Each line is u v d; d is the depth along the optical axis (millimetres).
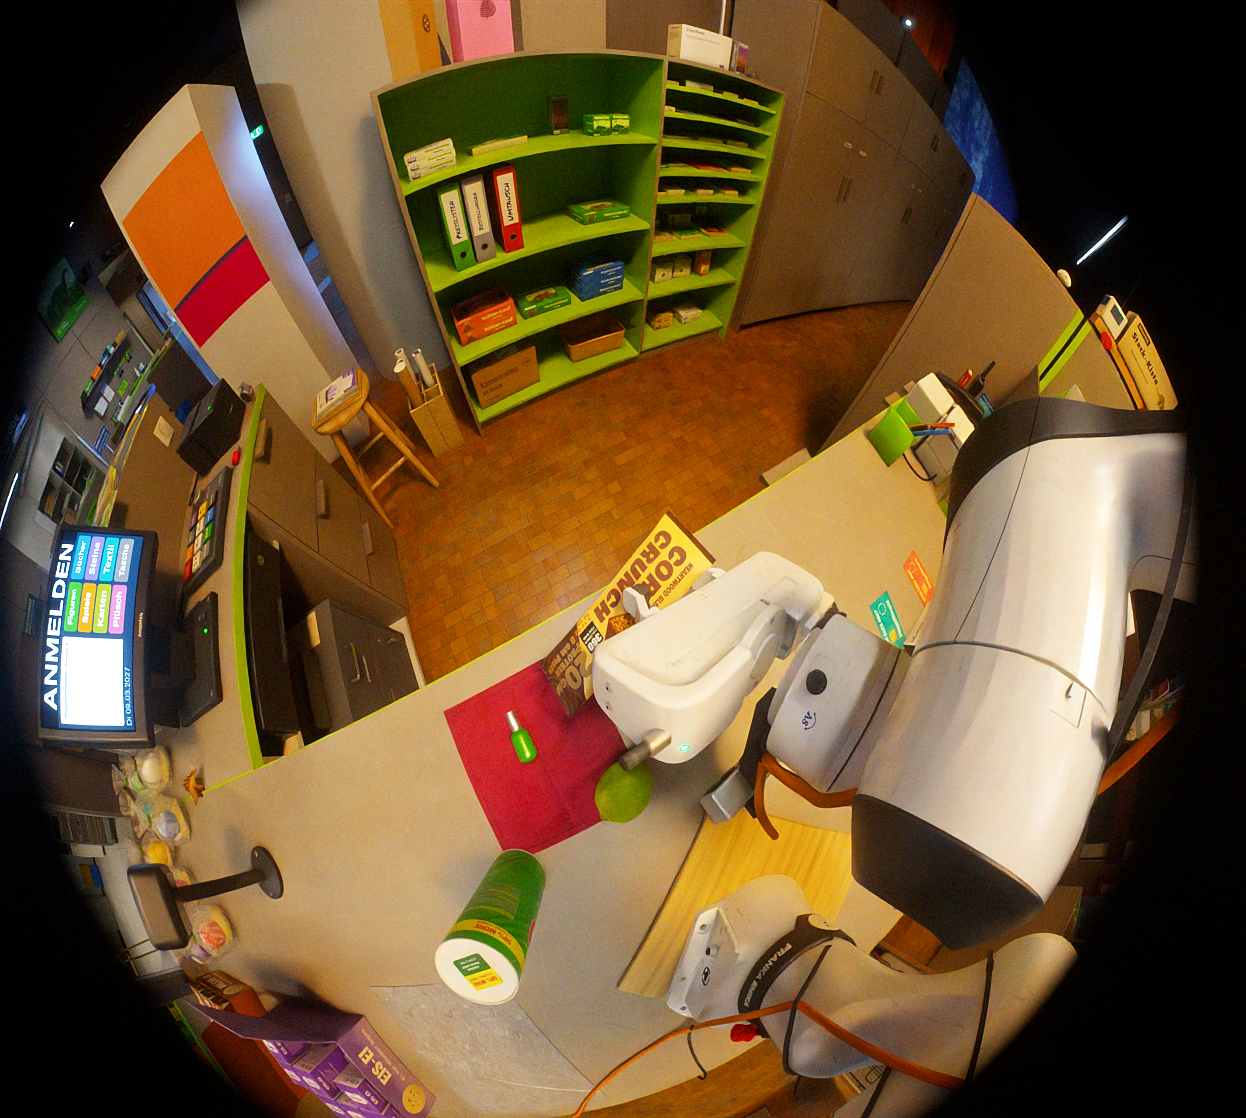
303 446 856
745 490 1589
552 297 1392
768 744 163
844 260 1723
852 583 423
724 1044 173
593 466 1633
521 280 1470
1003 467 58
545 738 361
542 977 242
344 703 738
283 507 675
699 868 294
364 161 744
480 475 1623
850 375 1966
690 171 988
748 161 1059
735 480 1609
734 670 165
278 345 994
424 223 994
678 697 155
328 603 838
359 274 1199
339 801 314
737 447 1681
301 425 1376
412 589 1418
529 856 302
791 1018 89
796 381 1893
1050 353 250
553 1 404
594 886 297
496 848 312
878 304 2513
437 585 1426
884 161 935
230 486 505
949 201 1213
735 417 1756
